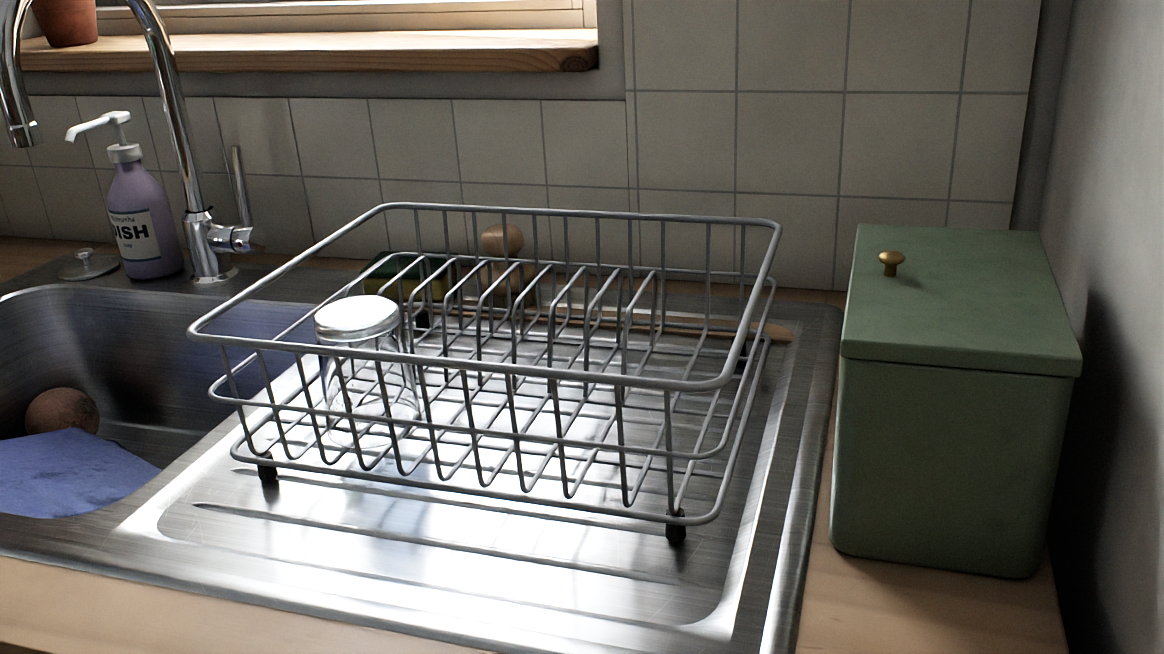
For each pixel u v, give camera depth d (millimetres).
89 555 618
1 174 1225
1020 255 616
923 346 508
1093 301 625
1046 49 812
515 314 729
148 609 573
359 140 1043
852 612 538
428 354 881
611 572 584
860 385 528
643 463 695
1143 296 509
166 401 1100
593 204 991
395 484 649
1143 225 521
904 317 541
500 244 924
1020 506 530
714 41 884
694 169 942
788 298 942
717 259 975
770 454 685
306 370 850
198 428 1100
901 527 558
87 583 599
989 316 536
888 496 552
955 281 584
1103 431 571
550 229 1018
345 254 1114
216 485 700
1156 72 520
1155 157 508
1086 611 576
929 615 532
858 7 834
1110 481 545
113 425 1129
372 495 677
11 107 803
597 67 940
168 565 606
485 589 579
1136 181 542
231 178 1117
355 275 1058
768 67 879
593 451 667
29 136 816
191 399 1087
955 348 504
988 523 540
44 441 991
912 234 663
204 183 1132
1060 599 650
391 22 1090
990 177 861
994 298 558
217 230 1033
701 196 952
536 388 809
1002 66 820
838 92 870
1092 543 575
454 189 1033
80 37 1120
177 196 1153
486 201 1028
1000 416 511
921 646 512
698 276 989
